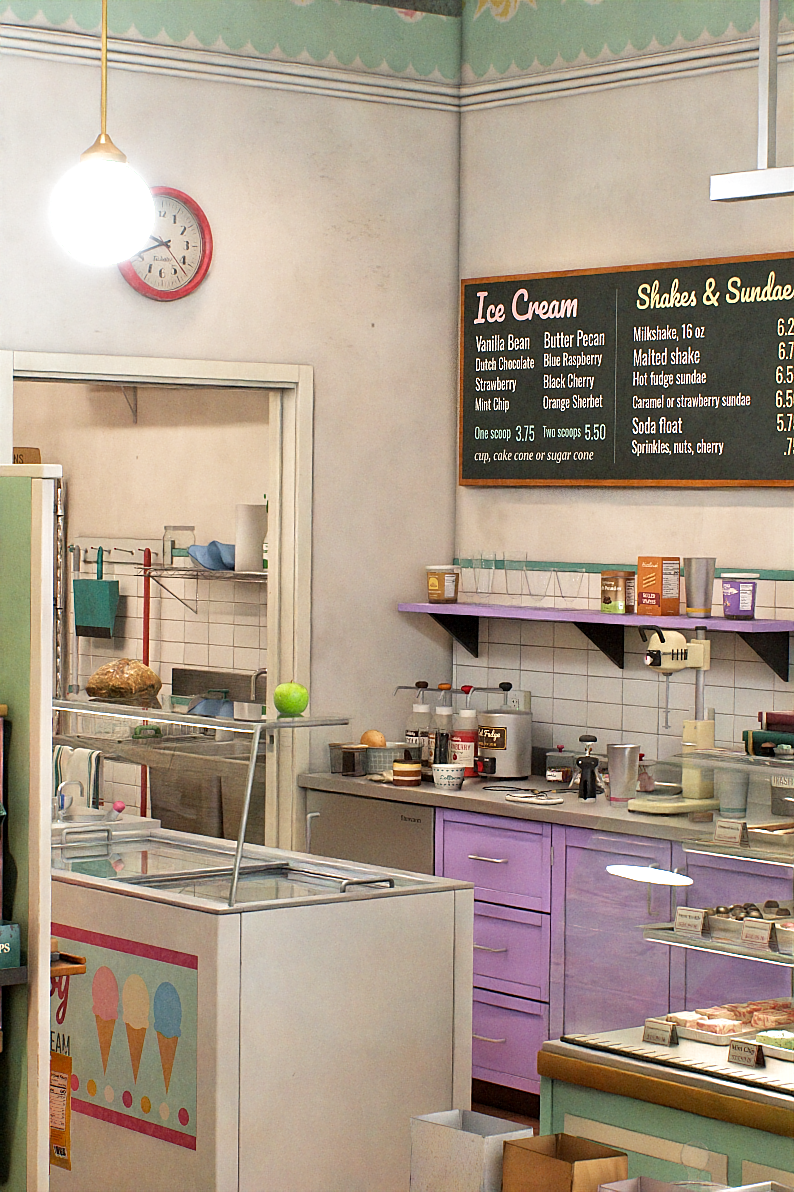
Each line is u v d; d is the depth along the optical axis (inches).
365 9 341.25
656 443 322.48
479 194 348.79
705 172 318.13
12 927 171.19
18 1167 173.62
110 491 414.82
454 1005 248.26
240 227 330.40
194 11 325.19
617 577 319.67
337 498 341.00
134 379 321.38
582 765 309.49
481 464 346.58
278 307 334.34
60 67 313.85
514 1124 105.46
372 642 345.24
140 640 408.55
